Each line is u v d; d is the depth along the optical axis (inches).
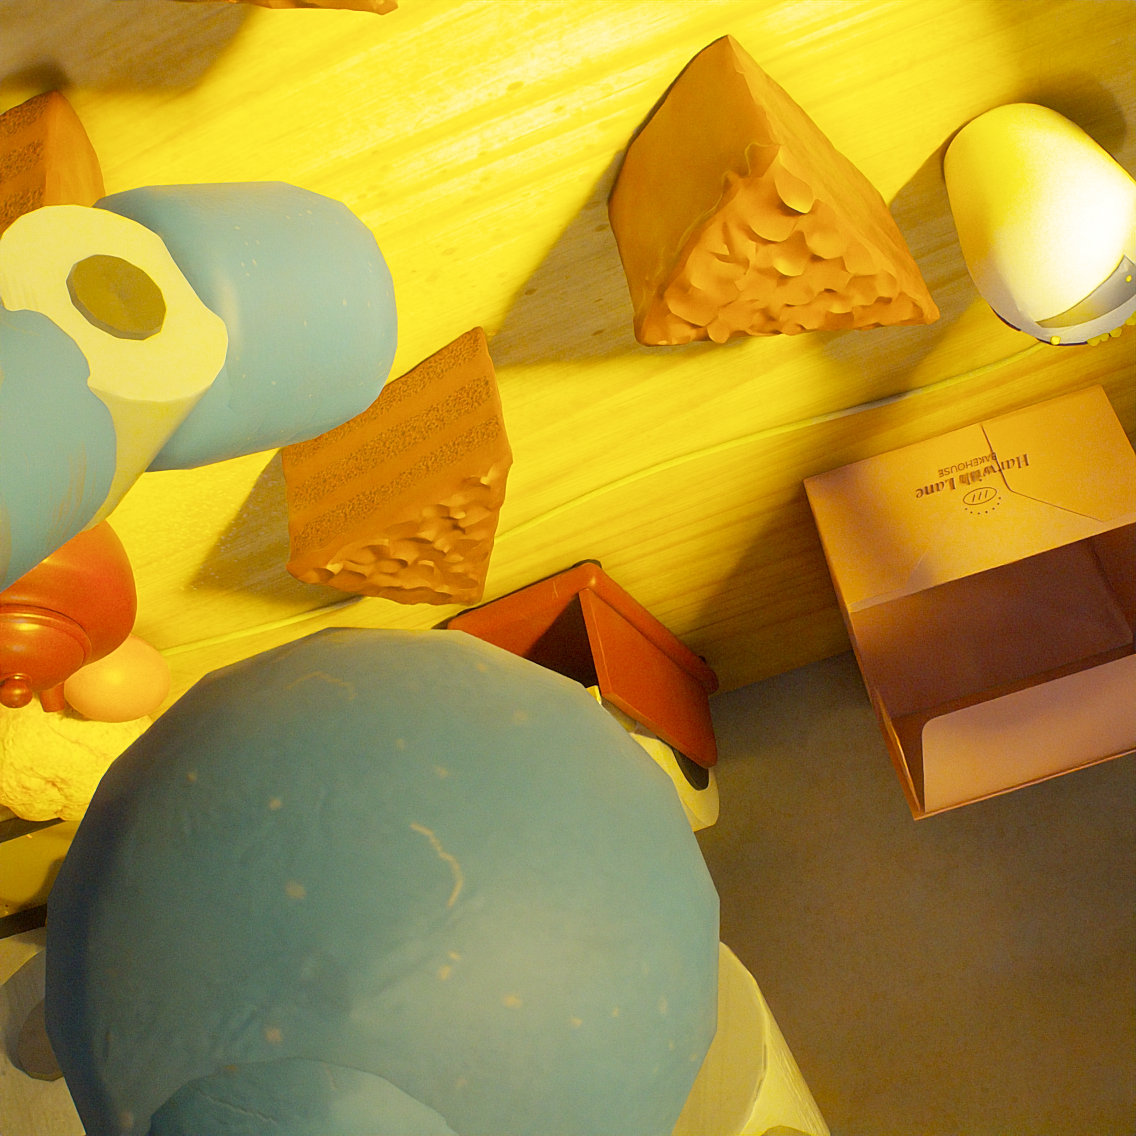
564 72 15.75
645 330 16.49
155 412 3.10
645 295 16.32
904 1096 28.56
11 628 18.70
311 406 3.76
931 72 16.81
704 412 22.59
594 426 22.31
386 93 15.48
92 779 26.17
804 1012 30.13
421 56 15.11
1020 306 17.07
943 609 29.46
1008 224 16.62
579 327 20.01
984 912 29.65
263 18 14.17
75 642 19.49
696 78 15.76
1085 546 29.13
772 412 22.99
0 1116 2.78
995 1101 27.83
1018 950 29.02
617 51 15.62
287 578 24.48
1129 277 16.50
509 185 17.20
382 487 19.36
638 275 16.64
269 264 3.48
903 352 22.20
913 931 30.04
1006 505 23.68
